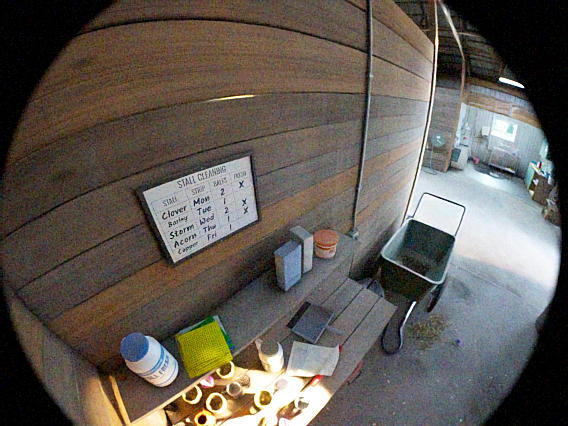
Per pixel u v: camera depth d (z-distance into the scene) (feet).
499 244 9.222
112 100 1.187
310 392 3.031
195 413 2.750
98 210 1.434
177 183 1.828
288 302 2.854
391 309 4.207
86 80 0.983
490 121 18.893
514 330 5.130
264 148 2.376
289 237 3.438
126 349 1.616
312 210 3.593
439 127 17.153
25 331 0.940
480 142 21.250
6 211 0.852
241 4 1.409
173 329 2.472
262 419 2.705
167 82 1.403
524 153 16.721
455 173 18.578
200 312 2.701
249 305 2.848
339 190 3.980
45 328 1.262
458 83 20.194
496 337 5.218
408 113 5.173
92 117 1.138
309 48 2.147
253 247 2.930
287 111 2.370
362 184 4.622
